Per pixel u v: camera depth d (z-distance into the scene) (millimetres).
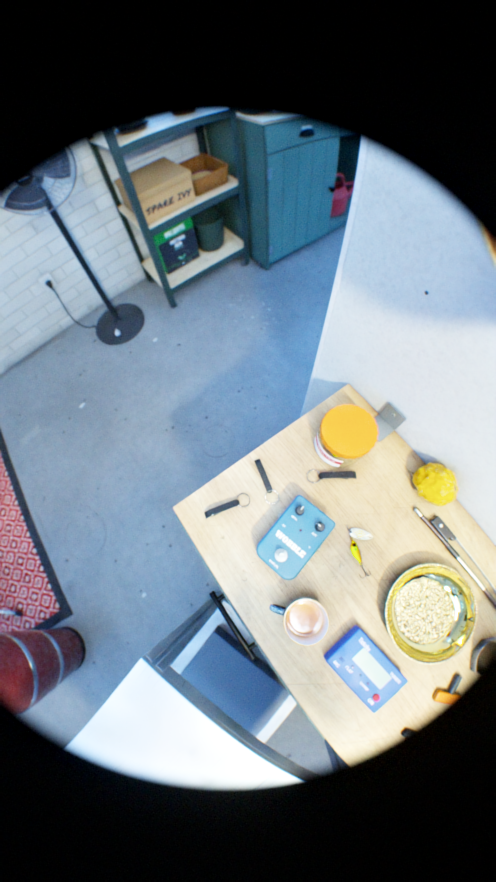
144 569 1329
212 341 1694
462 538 450
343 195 1700
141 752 372
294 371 1563
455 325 305
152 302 1857
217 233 1642
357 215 323
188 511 524
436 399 397
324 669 417
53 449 1596
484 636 394
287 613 427
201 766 357
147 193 1214
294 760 995
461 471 430
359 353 489
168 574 1309
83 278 1697
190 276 1701
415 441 494
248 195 1479
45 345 1866
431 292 306
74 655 1140
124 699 402
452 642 392
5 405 1749
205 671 950
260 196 1408
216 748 366
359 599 444
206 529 510
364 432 458
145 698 400
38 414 1688
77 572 1360
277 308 1715
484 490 404
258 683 918
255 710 890
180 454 1491
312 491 508
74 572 1361
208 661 960
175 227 1506
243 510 513
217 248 1739
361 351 481
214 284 1841
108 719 394
